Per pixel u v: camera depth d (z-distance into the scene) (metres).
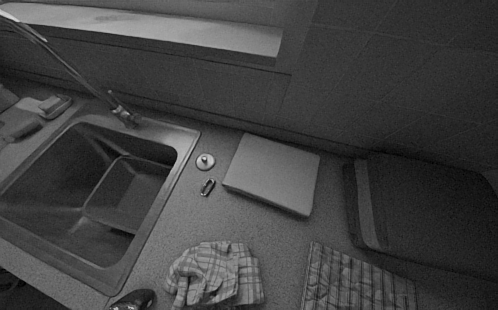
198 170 0.418
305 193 0.344
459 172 0.286
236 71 0.301
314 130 0.388
